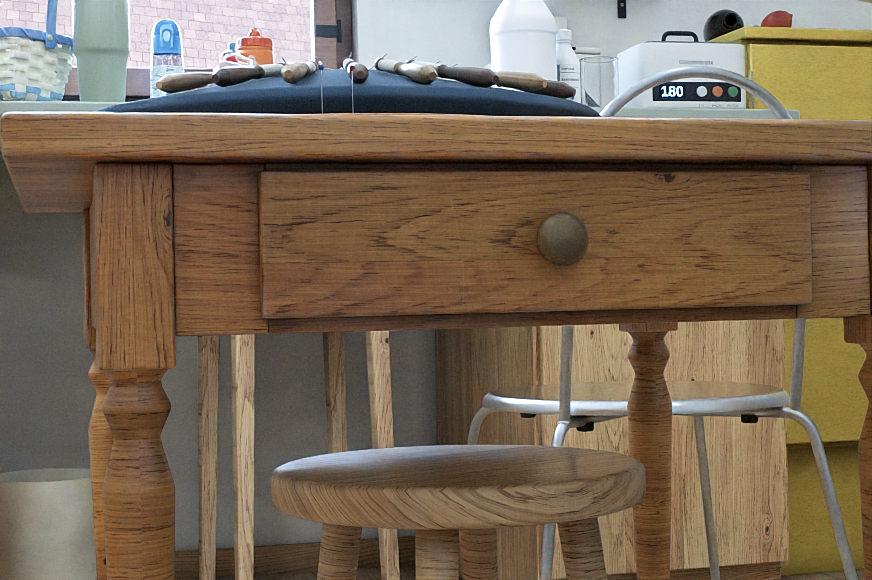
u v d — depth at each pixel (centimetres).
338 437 279.8
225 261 92.7
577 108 108.2
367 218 93.6
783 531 260.1
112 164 90.4
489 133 94.0
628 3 330.0
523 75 107.3
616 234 97.9
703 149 97.7
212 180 92.5
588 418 181.1
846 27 343.9
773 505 259.6
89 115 87.7
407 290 94.3
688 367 255.6
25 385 296.3
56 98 237.7
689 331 255.7
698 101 262.8
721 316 101.3
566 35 267.8
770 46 287.6
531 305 96.4
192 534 304.6
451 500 102.1
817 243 103.2
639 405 148.5
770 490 259.5
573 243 93.7
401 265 94.2
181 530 304.0
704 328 256.5
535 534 251.2
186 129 89.1
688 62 262.4
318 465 117.8
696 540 255.8
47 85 235.9
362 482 106.4
